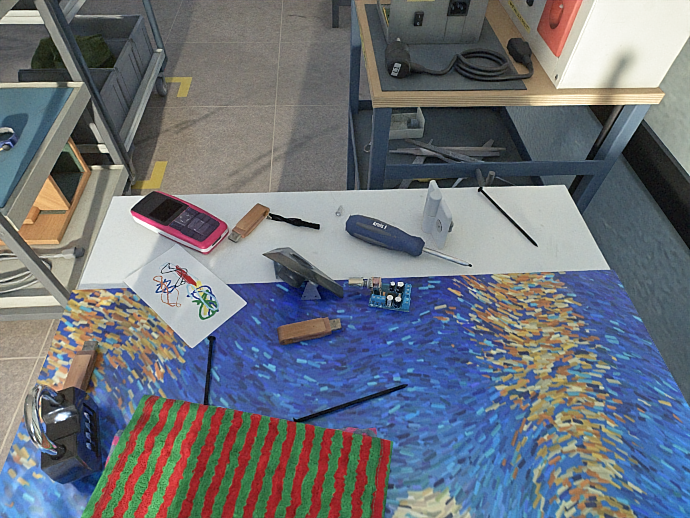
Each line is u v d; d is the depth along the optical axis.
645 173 0.795
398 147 1.100
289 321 0.474
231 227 0.558
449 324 0.478
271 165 1.732
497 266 0.531
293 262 0.455
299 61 2.236
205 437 0.365
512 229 0.570
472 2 0.666
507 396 0.430
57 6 1.137
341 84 2.113
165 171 1.692
